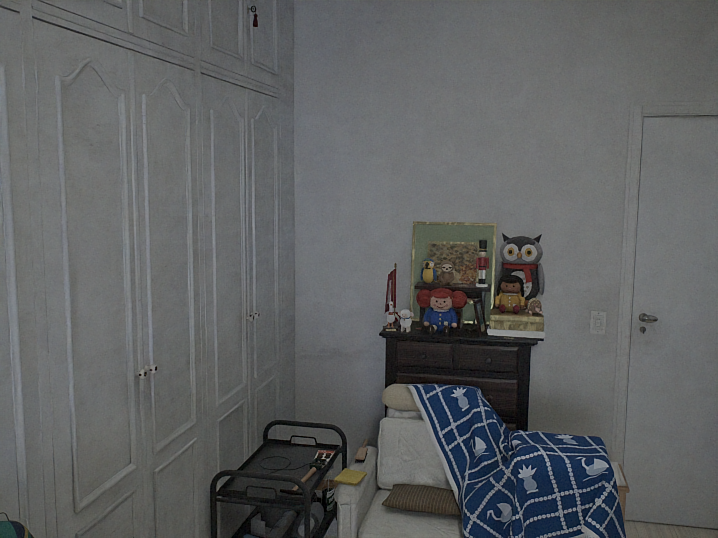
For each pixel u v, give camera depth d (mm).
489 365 3444
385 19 3751
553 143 3647
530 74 3630
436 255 3806
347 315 3993
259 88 3385
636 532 3683
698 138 3501
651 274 3625
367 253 3925
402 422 3290
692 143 3510
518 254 3547
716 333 3593
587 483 2639
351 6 3780
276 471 3168
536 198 3698
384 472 3284
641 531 3694
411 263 3822
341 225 3937
